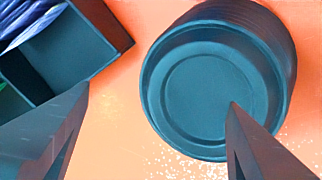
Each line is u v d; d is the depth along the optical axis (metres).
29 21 0.442
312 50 0.420
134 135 0.484
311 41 0.418
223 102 0.368
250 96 0.362
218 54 0.354
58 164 0.182
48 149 0.160
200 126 0.378
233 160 0.191
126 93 0.473
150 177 0.492
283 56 0.372
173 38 0.372
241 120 0.189
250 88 0.360
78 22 0.460
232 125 0.196
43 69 0.483
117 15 0.453
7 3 0.426
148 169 0.490
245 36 0.360
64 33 0.467
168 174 0.487
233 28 0.359
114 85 0.474
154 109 0.378
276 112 0.369
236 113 0.194
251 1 0.420
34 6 0.419
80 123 0.199
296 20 0.416
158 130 0.397
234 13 0.380
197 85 0.369
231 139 0.196
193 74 0.368
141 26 0.451
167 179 0.488
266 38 0.363
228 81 0.363
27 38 0.443
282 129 0.446
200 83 0.368
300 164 0.168
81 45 0.466
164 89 0.376
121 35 0.443
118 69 0.468
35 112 0.175
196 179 0.481
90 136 0.496
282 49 0.379
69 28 0.464
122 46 0.434
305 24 0.415
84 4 0.423
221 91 0.366
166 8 0.440
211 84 0.366
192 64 0.366
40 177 0.157
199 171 0.477
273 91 0.359
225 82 0.363
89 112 0.488
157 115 0.379
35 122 0.169
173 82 0.373
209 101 0.370
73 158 0.508
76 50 0.468
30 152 0.154
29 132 0.163
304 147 0.445
